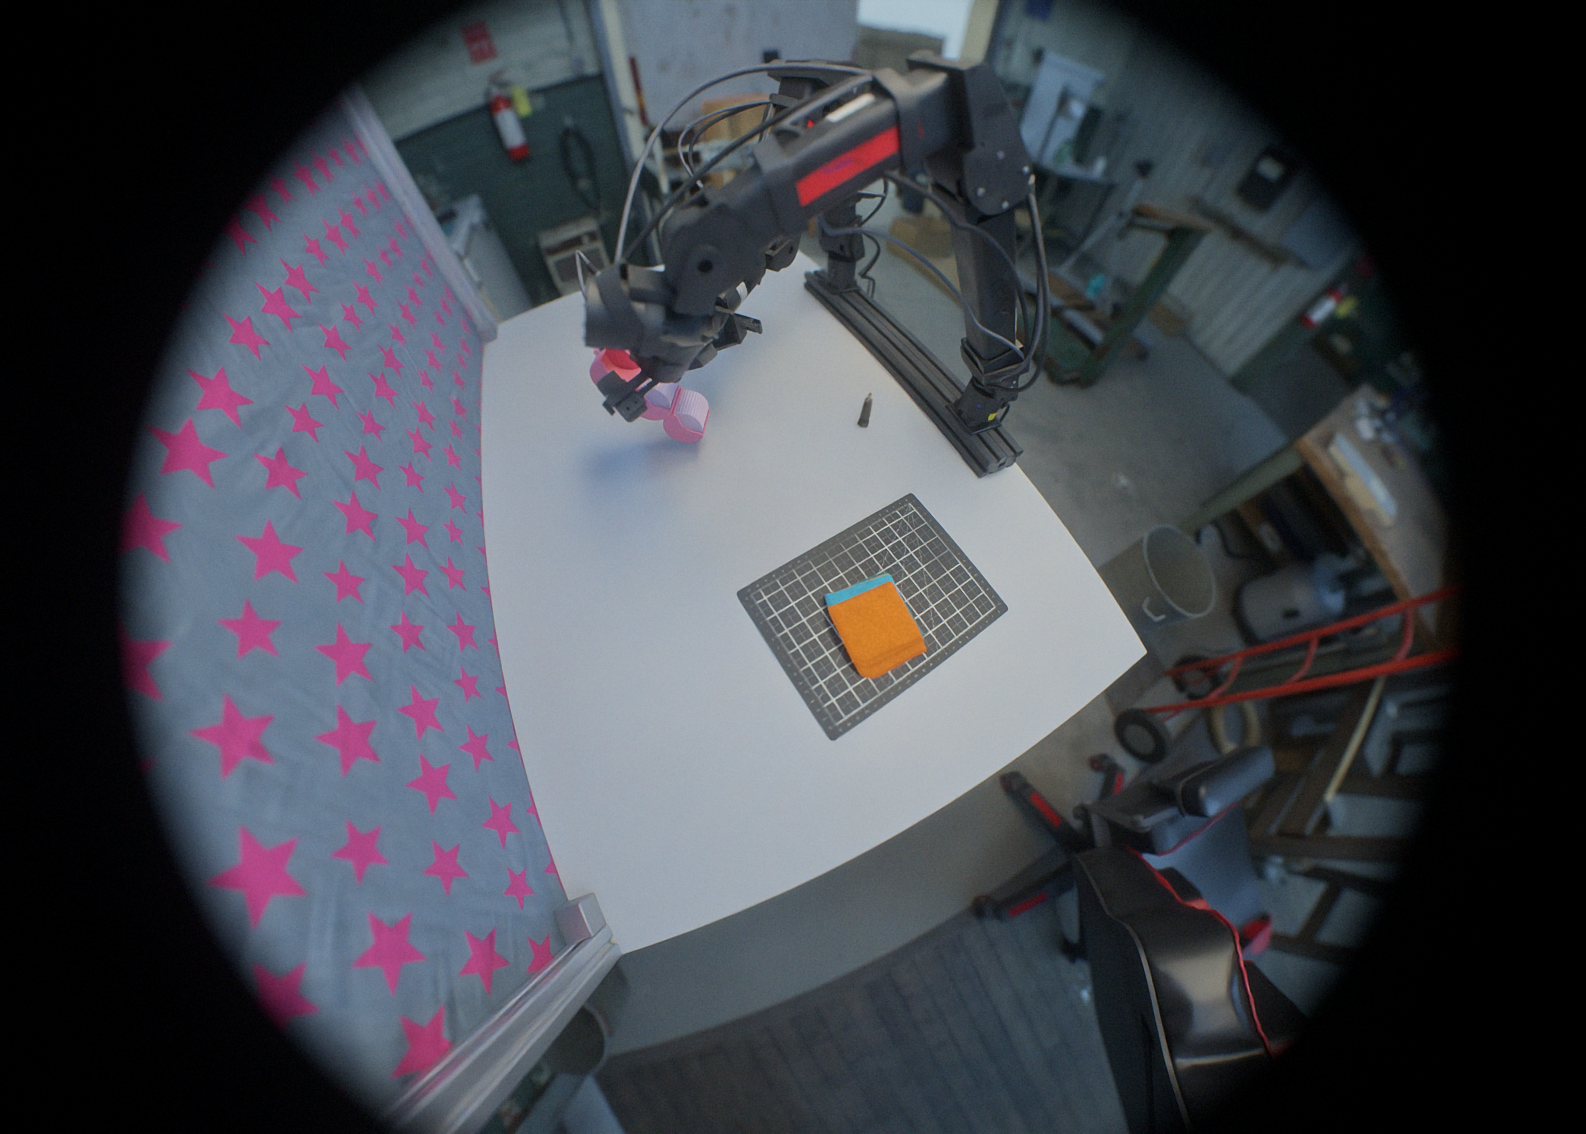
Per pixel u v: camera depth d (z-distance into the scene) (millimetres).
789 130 192
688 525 518
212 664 118
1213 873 581
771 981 906
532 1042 171
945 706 433
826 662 450
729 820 385
